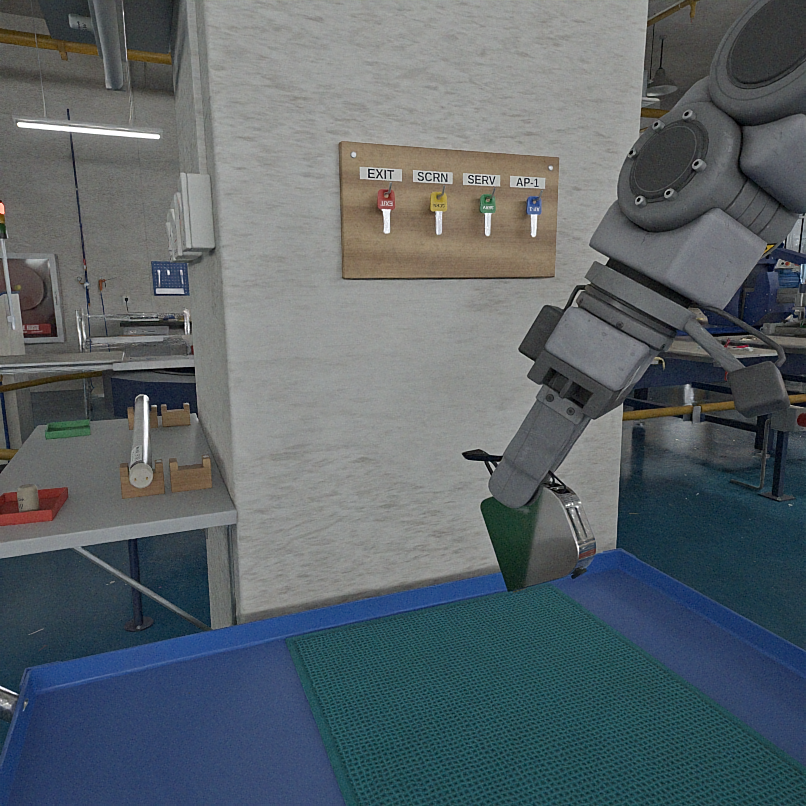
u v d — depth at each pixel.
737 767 0.578
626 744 0.604
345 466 0.838
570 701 0.664
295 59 0.735
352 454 0.839
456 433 0.892
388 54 0.773
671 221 0.347
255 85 0.724
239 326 0.759
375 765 0.579
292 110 0.742
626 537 3.088
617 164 0.919
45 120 5.848
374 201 0.783
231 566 0.862
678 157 0.343
